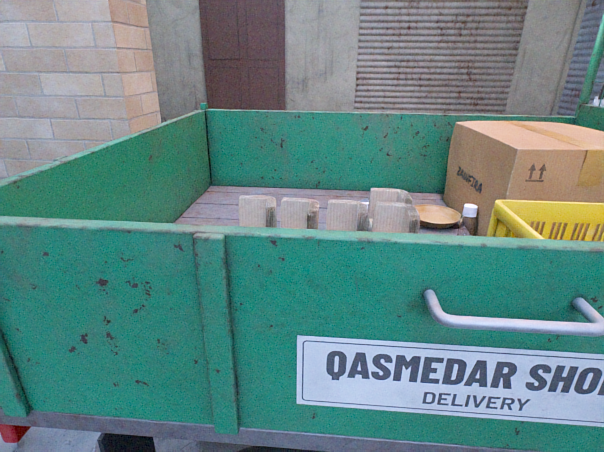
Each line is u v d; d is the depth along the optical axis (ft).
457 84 16.312
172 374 1.459
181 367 1.440
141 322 1.370
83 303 1.357
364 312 1.273
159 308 1.338
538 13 15.092
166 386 1.487
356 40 16.006
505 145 2.796
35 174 1.821
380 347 1.323
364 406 1.439
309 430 1.518
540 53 15.636
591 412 1.360
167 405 1.528
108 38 4.505
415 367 1.345
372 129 4.153
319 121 4.166
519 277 1.174
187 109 17.730
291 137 4.260
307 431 1.521
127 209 2.670
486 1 15.063
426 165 4.260
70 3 4.389
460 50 15.823
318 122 4.171
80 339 1.426
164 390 1.496
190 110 17.736
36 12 4.457
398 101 16.780
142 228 1.225
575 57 14.981
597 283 1.161
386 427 1.476
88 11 4.407
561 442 1.431
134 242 1.239
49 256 1.289
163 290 1.306
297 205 3.015
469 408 1.400
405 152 4.222
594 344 1.248
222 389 1.418
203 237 1.173
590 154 2.607
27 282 1.340
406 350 1.319
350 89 16.793
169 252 1.243
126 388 1.509
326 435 1.533
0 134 5.095
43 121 4.974
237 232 1.203
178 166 3.539
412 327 1.281
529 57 15.726
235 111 4.198
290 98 17.154
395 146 4.205
